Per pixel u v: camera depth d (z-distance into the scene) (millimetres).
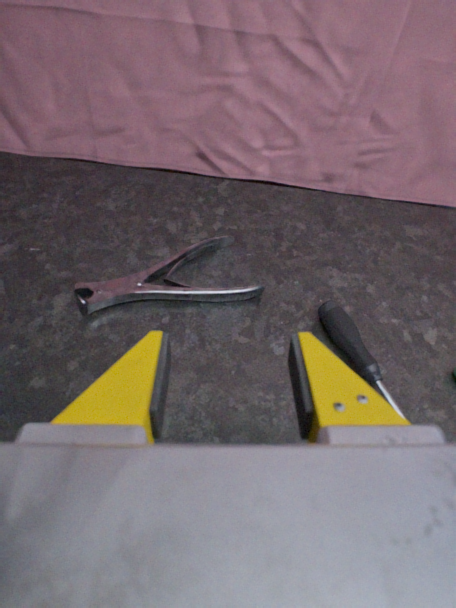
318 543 52
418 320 508
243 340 461
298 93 567
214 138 619
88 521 53
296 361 110
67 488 57
